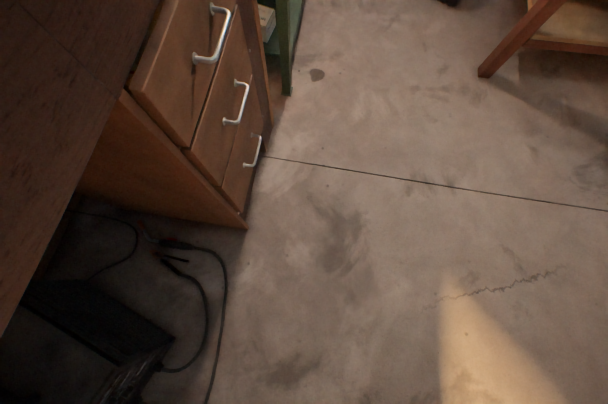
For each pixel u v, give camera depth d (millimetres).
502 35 1458
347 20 1453
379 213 1131
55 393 631
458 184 1186
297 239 1084
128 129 357
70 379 640
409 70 1368
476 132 1271
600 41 1137
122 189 726
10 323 670
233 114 617
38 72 211
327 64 1359
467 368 969
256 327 980
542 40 1158
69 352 655
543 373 977
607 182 1215
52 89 223
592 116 1319
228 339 965
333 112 1273
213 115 504
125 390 756
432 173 1197
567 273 1087
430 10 1497
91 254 1035
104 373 645
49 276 1007
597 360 998
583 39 1138
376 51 1397
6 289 214
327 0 1491
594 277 1087
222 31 412
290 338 974
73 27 233
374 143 1231
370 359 964
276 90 1298
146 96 308
